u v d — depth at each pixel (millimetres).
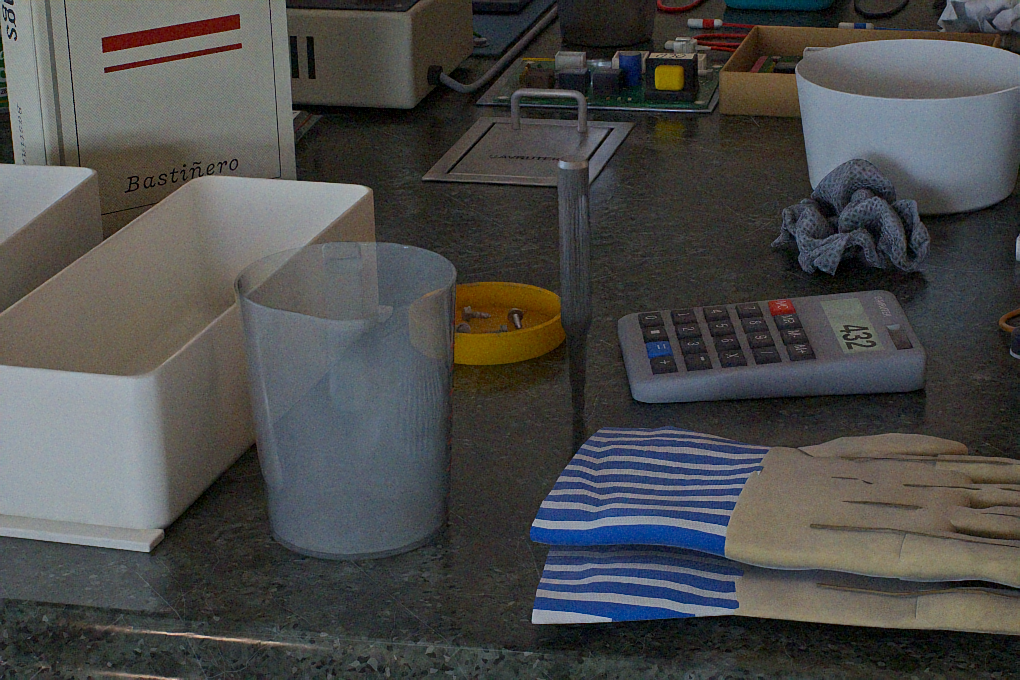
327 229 1273
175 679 1028
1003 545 1003
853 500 1050
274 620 1037
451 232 1505
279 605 1050
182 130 1512
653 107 1742
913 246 1415
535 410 1241
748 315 1306
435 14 1776
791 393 1242
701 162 1624
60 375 1097
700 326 1302
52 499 1121
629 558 1041
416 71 1740
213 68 1512
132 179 1502
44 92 1455
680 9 2010
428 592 1057
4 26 1471
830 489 1060
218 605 1052
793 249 1457
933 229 1483
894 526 1026
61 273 1221
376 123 1733
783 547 1027
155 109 1498
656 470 1088
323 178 1616
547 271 1434
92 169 1383
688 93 1744
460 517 1126
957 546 1005
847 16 1980
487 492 1151
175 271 1344
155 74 1491
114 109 1483
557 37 1945
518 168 1617
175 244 1342
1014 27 1832
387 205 1559
